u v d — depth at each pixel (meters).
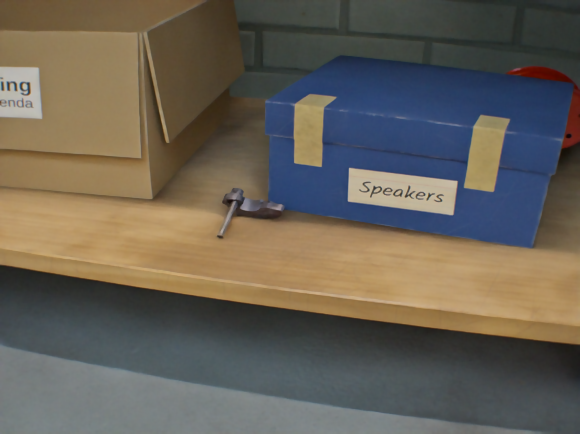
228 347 0.805
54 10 0.928
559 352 0.799
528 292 0.593
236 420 0.696
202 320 0.852
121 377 0.751
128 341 0.810
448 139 0.626
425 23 0.994
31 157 0.736
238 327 0.841
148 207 0.724
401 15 0.995
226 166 0.821
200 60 0.779
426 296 0.587
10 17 0.943
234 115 0.980
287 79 1.091
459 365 0.779
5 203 0.727
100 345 0.801
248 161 0.835
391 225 0.694
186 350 0.798
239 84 1.113
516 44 0.983
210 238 0.669
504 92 0.709
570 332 0.555
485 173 0.634
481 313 0.566
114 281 0.634
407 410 0.712
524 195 0.633
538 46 0.974
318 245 0.661
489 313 0.565
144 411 0.703
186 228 0.686
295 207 0.718
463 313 0.568
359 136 0.652
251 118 0.970
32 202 0.730
